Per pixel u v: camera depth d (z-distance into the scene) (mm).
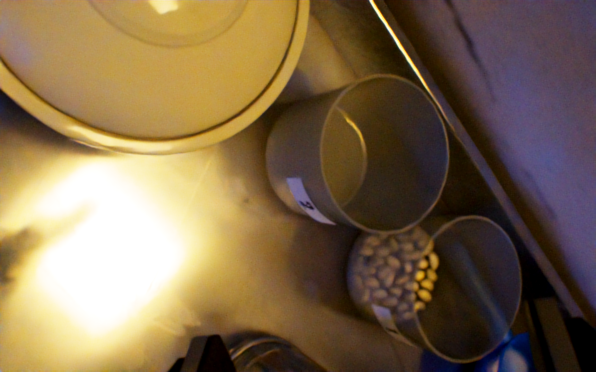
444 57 511
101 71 332
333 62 553
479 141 559
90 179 450
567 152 488
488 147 556
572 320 139
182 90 355
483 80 497
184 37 338
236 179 507
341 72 557
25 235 429
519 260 592
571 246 574
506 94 490
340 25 525
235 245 507
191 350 161
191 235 488
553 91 452
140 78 340
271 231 523
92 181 451
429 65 533
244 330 511
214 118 383
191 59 348
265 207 520
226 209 503
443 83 537
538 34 425
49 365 437
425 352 607
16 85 335
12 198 425
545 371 129
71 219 444
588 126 452
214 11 342
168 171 479
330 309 553
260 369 463
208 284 495
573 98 443
